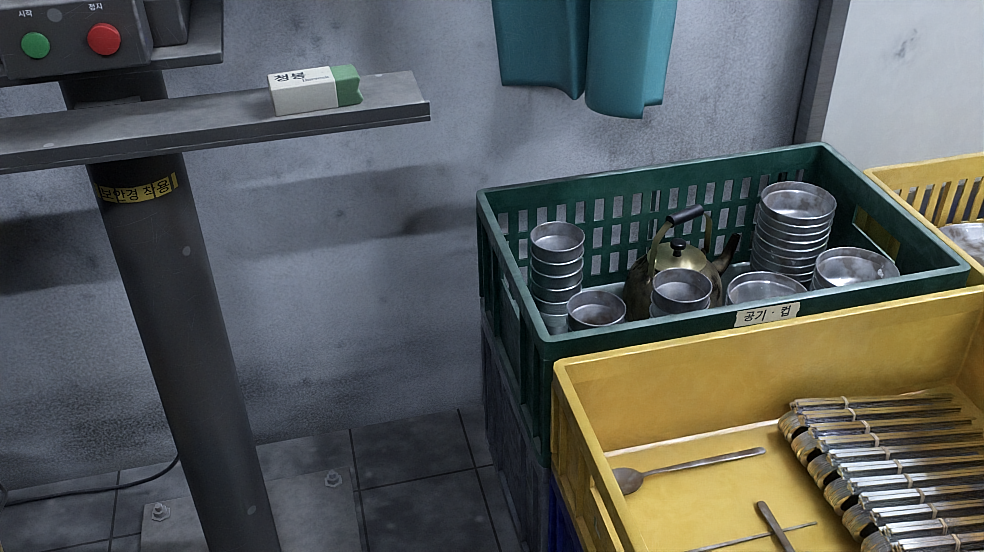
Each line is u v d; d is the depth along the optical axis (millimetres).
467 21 1266
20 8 758
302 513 1481
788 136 1506
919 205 1502
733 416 1125
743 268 1502
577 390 1036
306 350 1528
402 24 1247
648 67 1168
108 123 853
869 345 1108
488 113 1354
